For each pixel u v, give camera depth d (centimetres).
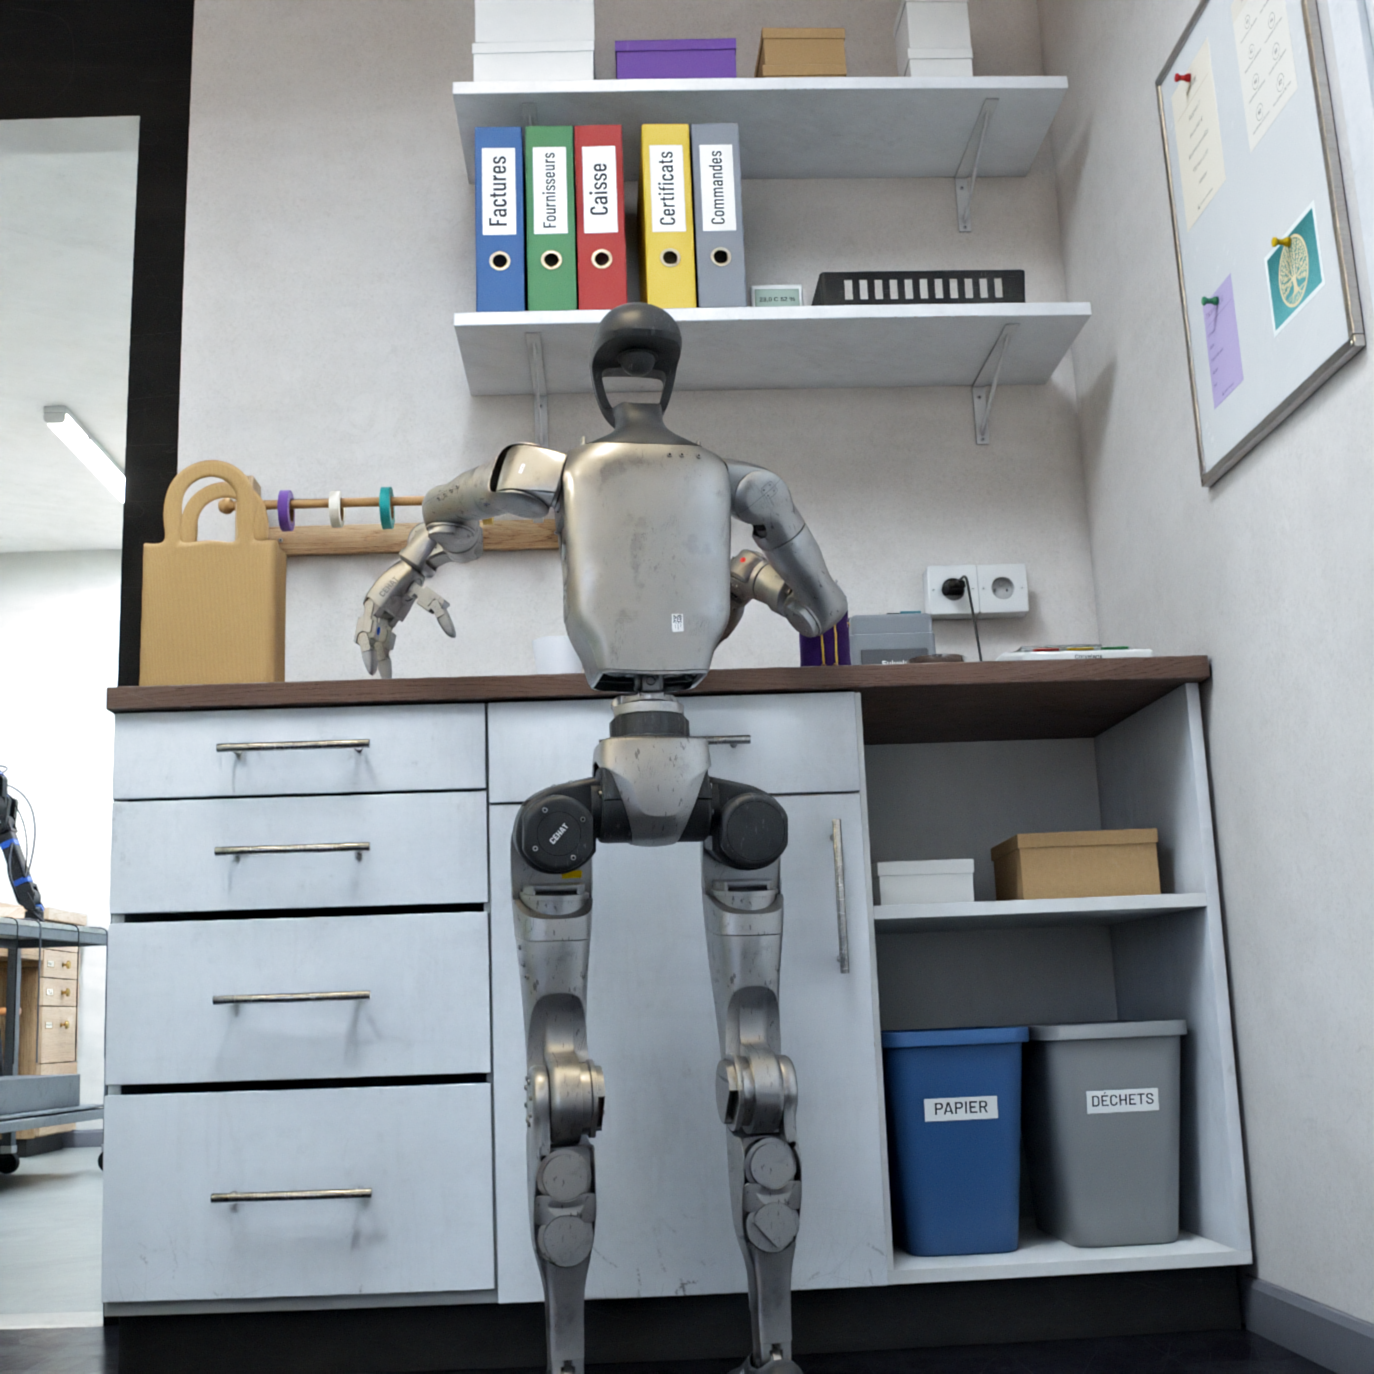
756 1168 182.4
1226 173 206.7
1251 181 198.8
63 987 627.8
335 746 210.5
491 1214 203.9
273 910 229.8
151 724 214.5
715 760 216.5
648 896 212.6
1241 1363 191.0
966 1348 207.6
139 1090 214.7
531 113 261.8
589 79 262.1
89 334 477.9
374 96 287.0
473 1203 204.0
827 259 284.1
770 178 286.3
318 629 267.4
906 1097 218.2
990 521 275.7
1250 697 207.6
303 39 288.7
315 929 210.0
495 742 215.8
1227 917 217.6
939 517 275.4
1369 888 175.5
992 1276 206.6
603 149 254.9
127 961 208.2
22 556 688.8
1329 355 179.1
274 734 214.8
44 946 536.1
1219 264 210.4
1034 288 284.6
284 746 210.2
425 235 282.0
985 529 275.3
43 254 427.2
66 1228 371.0
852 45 292.7
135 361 275.4
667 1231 204.3
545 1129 178.3
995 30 294.5
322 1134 205.0
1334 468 181.1
